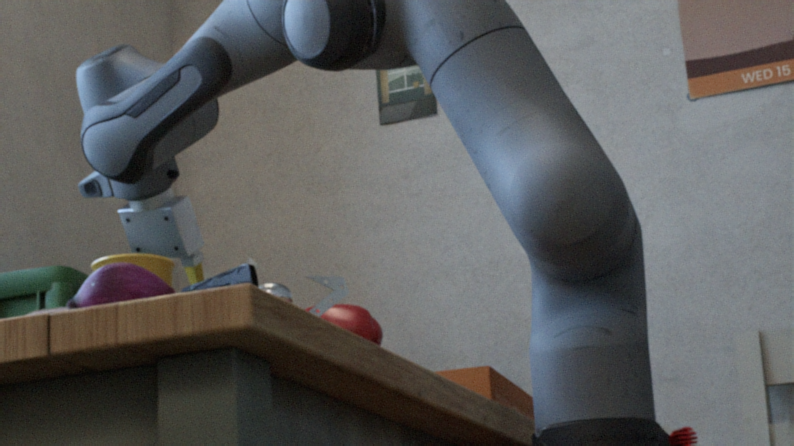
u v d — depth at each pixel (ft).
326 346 4.184
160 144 6.586
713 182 8.534
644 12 8.878
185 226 7.135
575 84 8.917
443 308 8.879
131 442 4.067
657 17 8.846
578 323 5.181
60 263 8.313
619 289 5.352
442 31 5.487
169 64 6.312
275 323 3.917
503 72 5.393
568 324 5.197
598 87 8.869
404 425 5.152
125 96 6.637
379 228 9.114
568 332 5.159
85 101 6.946
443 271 8.928
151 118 6.428
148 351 3.966
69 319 3.962
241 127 9.557
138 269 4.378
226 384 3.943
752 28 8.630
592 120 8.837
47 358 3.977
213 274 9.398
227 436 3.911
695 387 8.323
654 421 5.130
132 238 7.256
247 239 9.376
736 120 8.569
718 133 8.585
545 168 5.037
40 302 5.735
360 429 4.806
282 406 4.327
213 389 3.951
